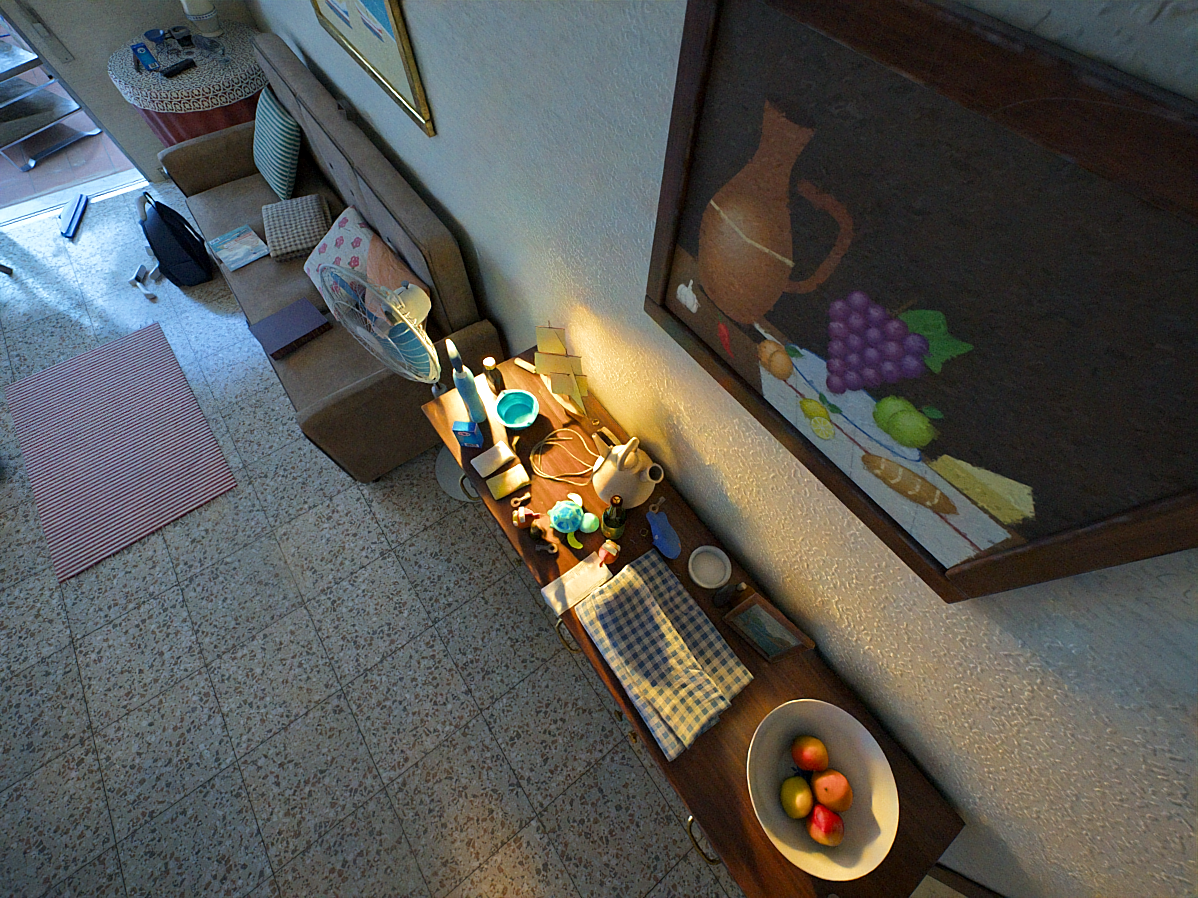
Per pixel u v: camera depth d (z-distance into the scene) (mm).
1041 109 332
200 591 1967
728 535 1213
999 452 500
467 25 938
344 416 1737
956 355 483
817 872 867
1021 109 340
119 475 2194
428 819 1629
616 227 885
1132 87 299
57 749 1707
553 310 1379
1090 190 343
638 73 646
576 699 1805
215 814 1627
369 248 1821
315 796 1654
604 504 1279
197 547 2051
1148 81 307
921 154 415
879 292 514
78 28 2559
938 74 367
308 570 2013
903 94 403
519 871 1570
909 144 419
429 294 1737
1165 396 370
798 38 447
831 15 404
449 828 1619
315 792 1659
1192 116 286
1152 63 302
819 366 640
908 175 432
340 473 2225
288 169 2351
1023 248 392
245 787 1663
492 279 1713
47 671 1822
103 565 2010
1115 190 333
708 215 659
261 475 2213
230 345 2564
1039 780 745
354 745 1725
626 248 895
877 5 376
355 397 1724
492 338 1910
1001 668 683
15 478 2186
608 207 872
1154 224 327
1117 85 302
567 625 1134
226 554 2039
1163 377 365
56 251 2867
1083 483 450
